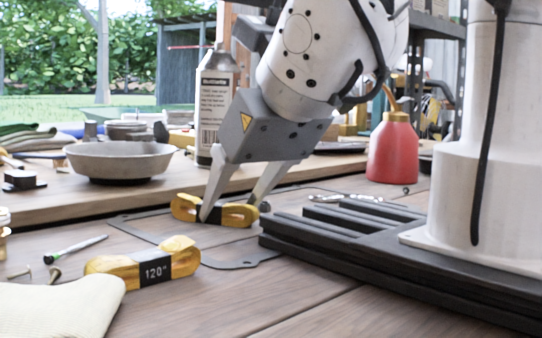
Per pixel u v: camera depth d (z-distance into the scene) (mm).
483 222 360
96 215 620
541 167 340
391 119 864
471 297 361
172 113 1356
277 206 677
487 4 365
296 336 328
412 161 857
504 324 337
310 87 423
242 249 499
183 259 426
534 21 345
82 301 315
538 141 359
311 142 513
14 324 289
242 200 702
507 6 335
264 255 479
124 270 379
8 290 331
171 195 660
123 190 635
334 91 431
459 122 1335
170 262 409
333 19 386
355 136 1419
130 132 829
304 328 340
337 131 1246
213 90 791
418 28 1375
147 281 395
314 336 329
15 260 427
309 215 543
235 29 507
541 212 345
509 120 362
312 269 452
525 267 341
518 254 351
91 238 505
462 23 1298
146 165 645
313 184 832
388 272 412
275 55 428
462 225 372
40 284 382
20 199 560
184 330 329
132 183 666
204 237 531
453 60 4940
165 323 337
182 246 420
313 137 508
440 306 375
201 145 812
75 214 564
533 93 354
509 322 335
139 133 825
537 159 356
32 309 302
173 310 357
